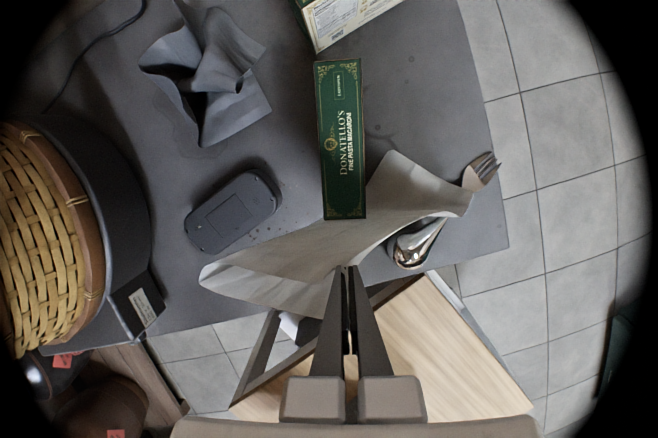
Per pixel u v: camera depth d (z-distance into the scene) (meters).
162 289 0.442
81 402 0.896
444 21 0.312
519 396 0.496
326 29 0.276
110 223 0.316
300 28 0.312
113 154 0.352
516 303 0.955
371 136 0.355
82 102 0.371
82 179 0.294
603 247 0.874
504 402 0.502
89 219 0.291
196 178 0.388
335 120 0.231
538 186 0.843
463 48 0.318
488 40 0.747
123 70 0.355
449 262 0.391
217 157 0.378
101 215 0.305
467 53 0.319
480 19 0.733
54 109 0.376
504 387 0.492
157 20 0.335
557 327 0.968
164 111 0.367
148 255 0.399
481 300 0.962
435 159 0.356
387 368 0.071
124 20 0.337
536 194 0.850
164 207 0.403
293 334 0.881
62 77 0.363
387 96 0.341
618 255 0.876
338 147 0.236
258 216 0.358
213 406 1.202
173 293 0.442
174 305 0.448
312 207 0.386
